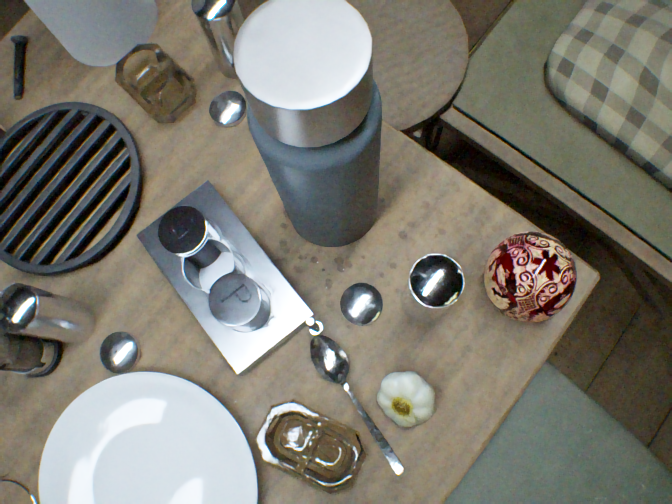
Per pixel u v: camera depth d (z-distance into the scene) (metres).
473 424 0.472
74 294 0.516
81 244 0.514
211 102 0.545
